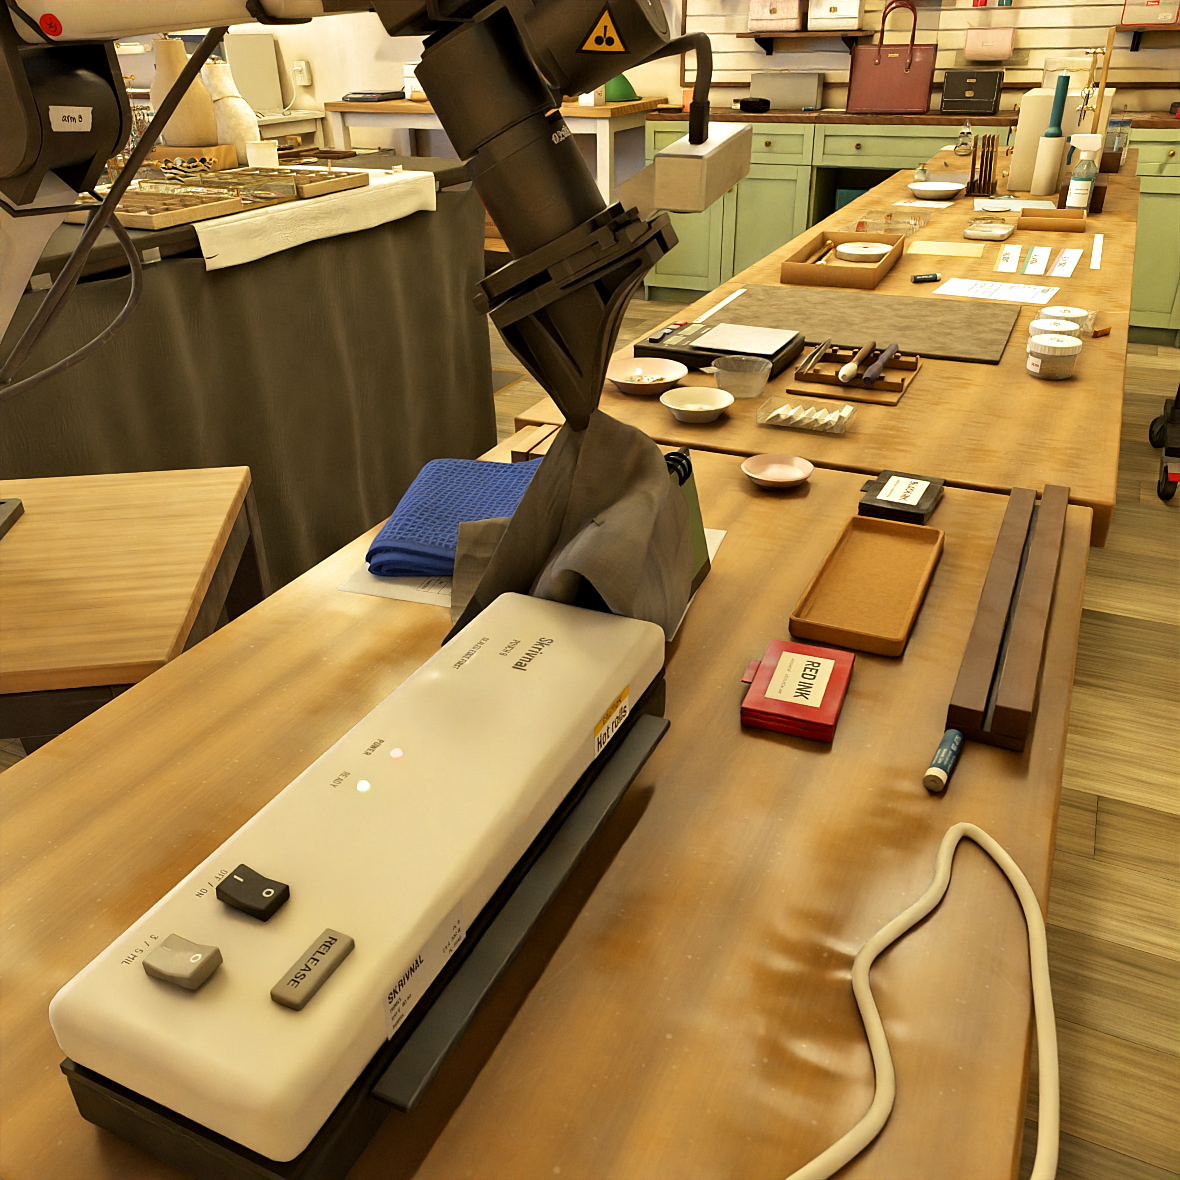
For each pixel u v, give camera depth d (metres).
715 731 0.567
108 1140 0.365
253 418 2.320
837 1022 0.402
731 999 0.412
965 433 0.965
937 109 4.726
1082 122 2.165
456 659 0.516
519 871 0.434
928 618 0.670
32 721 0.683
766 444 0.949
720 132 0.519
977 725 0.550
